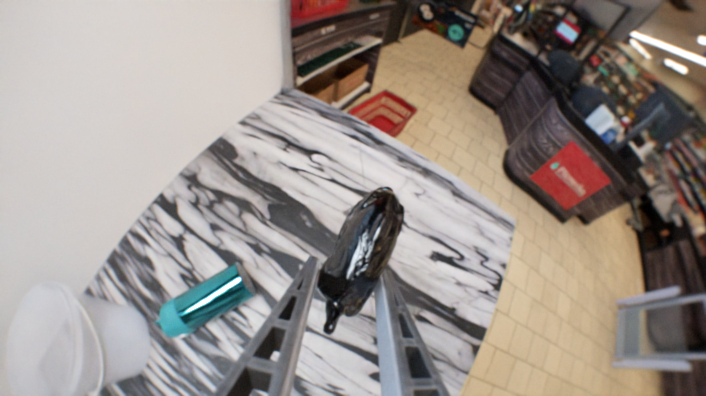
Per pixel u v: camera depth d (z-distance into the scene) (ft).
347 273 0.255
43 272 0.552
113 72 0.617
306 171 1.654
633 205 6.799
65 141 0.534
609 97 3.155
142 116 0.932
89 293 0.885
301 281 0.250
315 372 1.061
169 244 1.222
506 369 3.165
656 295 2.873
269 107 1.928
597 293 4.239
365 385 1.062
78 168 0.658
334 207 1.555
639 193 3.336
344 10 2.722
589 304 4.035
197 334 1.019
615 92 9.274
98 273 0.972
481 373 3.116
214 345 1.016
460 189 1.815
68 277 0.732
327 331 0.228
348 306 0.264
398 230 0.288
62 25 0.285
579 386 2.933
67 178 0.609
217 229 1.342
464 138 5.849
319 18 2.389
